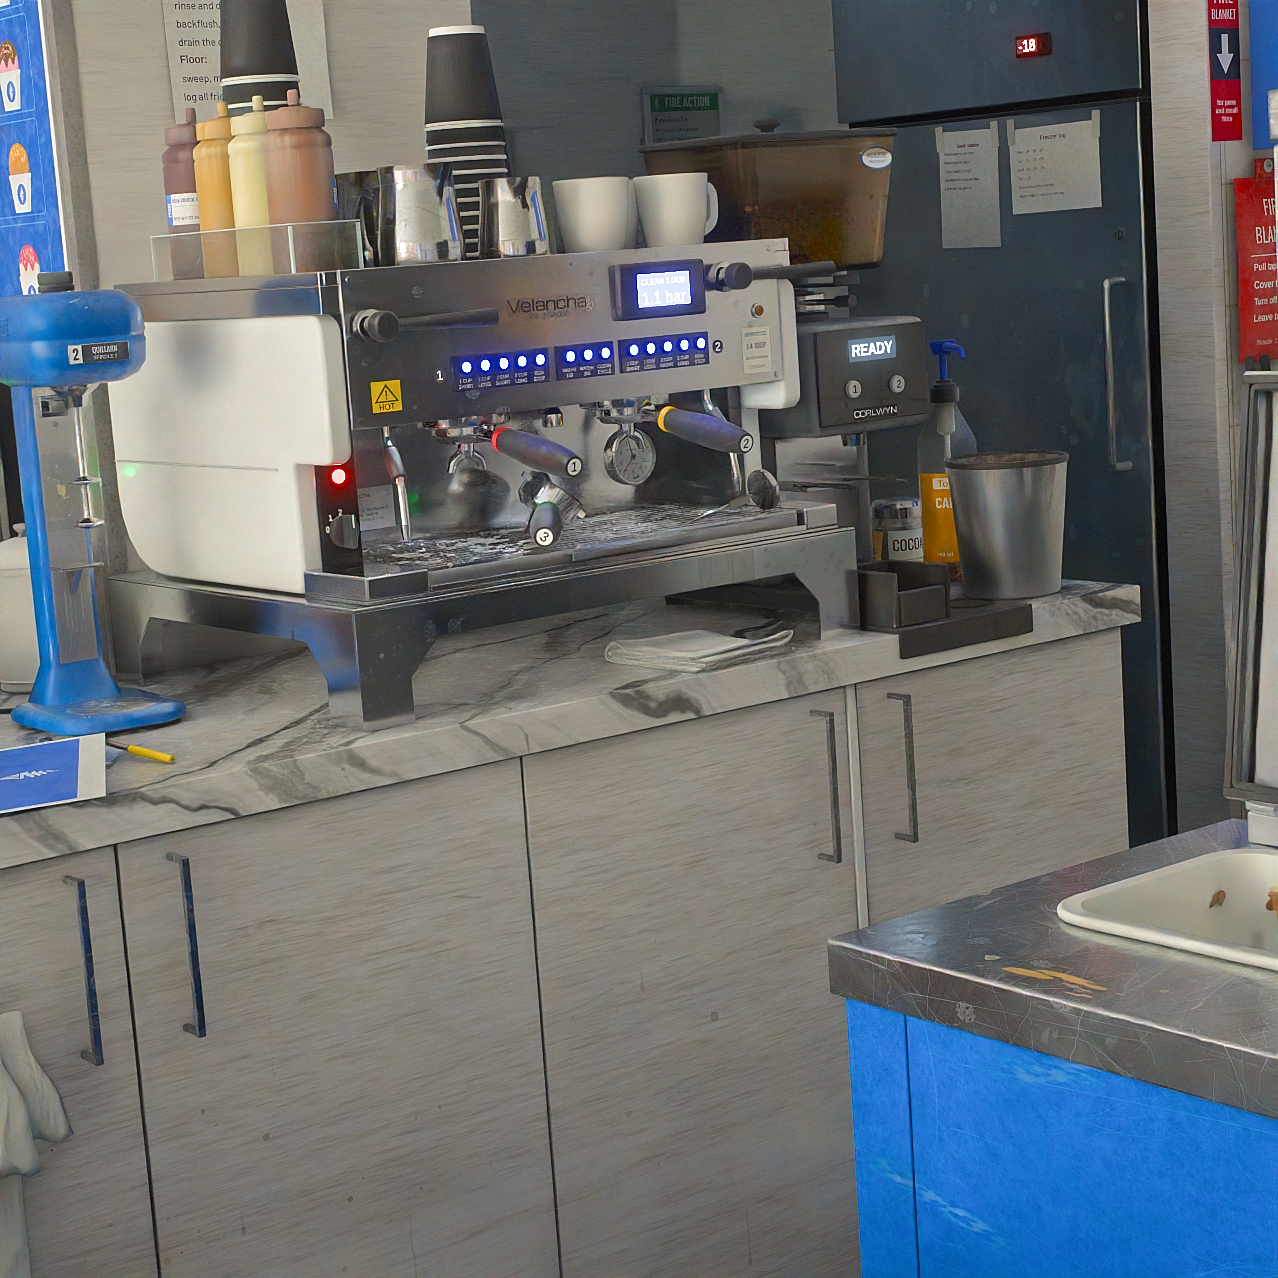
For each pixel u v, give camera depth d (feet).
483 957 8.364
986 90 14.941
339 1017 8.038
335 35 9.914
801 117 20.229
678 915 8.864
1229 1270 4.883
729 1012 9.046
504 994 8.429
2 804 7.256
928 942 5.561
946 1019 5.376
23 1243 7.377
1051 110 14.546
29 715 8.536
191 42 9.532
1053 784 9.991
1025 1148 5.281
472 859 8.304
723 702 8.825
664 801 8.783
